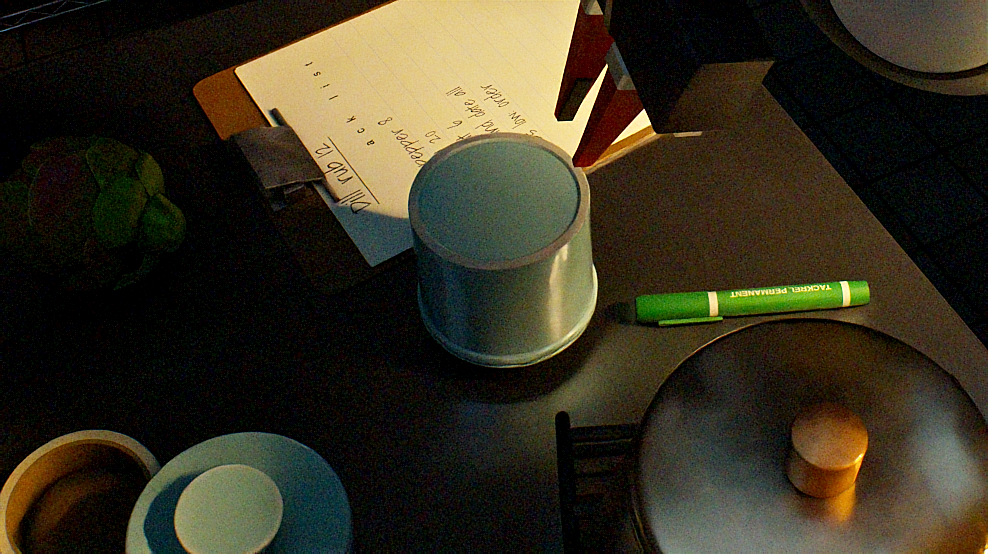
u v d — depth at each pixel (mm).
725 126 505
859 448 367
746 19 491
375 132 813
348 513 515
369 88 846
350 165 789
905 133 2043
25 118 825
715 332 695
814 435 371
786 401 404
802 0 363
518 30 895
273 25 906
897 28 333
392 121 821
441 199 641
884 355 418
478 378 670
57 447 599
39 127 818
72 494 602
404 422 646
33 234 644
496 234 623
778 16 2282
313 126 816
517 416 651
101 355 673
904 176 1966
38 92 846
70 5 2299
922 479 379
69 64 870
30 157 673
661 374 673
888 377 411
